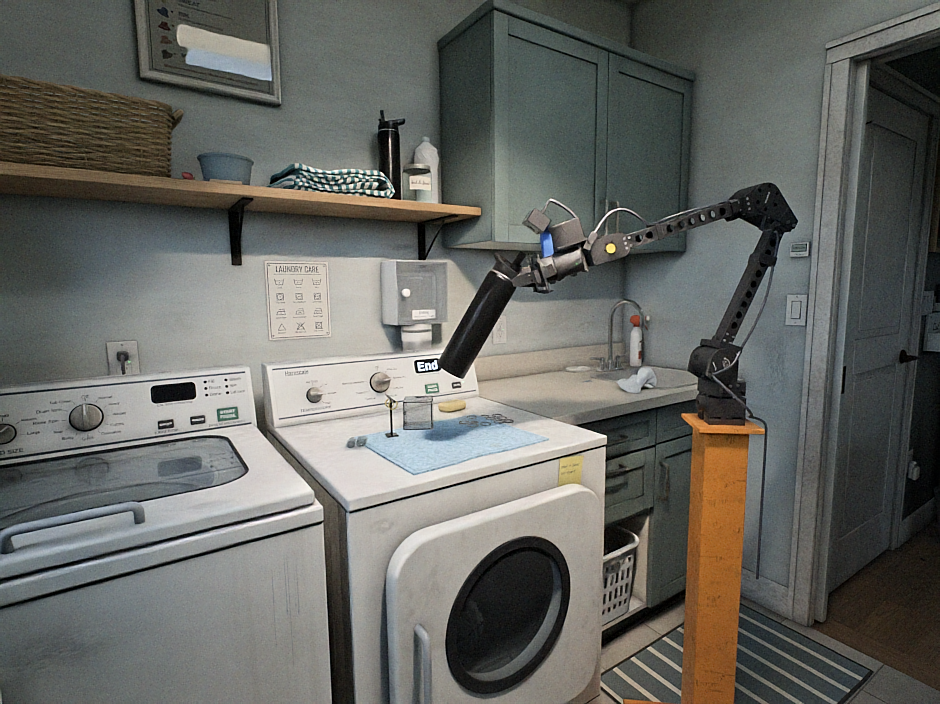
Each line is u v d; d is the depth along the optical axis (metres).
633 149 1.974
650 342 2.412
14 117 1.039
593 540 1.226
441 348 1.770
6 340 1.258
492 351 2.100
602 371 2.244
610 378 2.203
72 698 0.710
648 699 1.581
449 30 1.851
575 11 2.174
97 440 1.172
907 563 2.341
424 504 1.004
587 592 1.232
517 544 1.083
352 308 1.747
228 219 1.507
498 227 1.643
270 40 1.509
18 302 1.263
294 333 1.641
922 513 2.660
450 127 1.807
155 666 0.764
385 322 1.790
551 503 1.134
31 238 1.266
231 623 0.820
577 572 1.205
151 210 1.399
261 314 1.584
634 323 2.392
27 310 1.274
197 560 0.783
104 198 1.304
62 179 1.083
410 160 1.814
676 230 1.157
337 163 1.671
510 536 1.075
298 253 1.629
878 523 2.346
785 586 1.977
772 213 1.163
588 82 1.810
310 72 1.596
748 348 2.026
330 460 1.120
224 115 1.475
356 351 1.770
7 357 1.262
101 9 1.299
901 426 2.385
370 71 1.703
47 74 1.253
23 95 1.042
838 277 1.764
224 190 1.255
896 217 2.119
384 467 1.072
